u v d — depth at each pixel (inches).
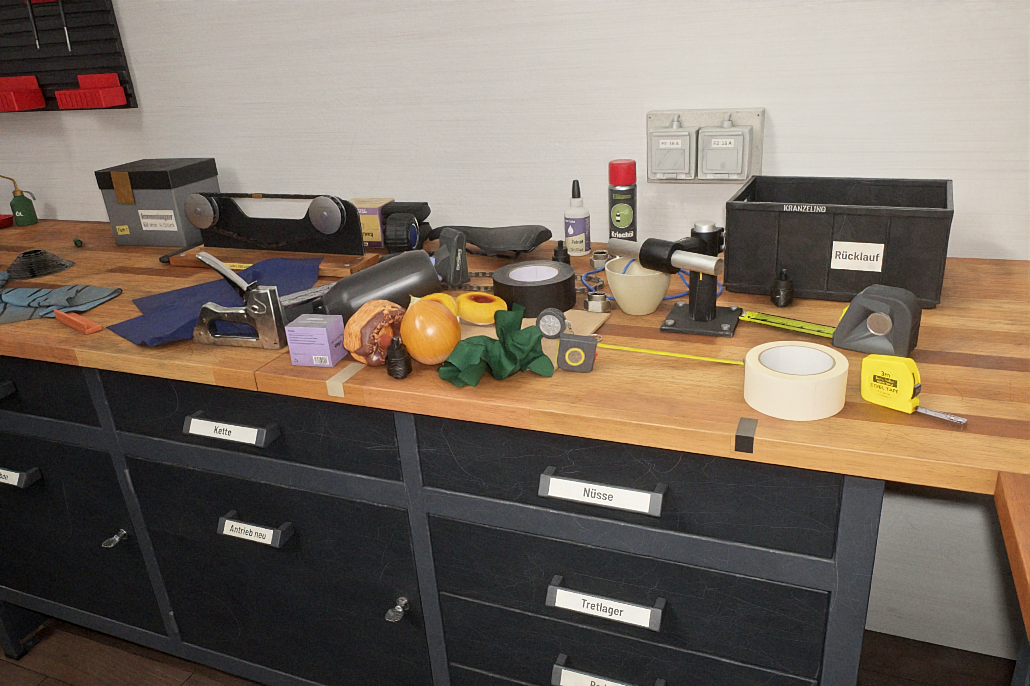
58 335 49.23
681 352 40.22
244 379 42.24
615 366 39.21
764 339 41.01
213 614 54.59
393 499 43.21
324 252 60.09
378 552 45.44
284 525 47.06
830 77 50.66
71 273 62.61
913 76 48.82
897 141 50.59
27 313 53.66
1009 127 47.93
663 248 38.75
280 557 49.16
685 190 57.12
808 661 36.83
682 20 52.77
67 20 71.58
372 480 43.25
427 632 46.49
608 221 60.34
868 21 48.62
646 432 33.86
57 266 63.72
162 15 68.81
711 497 35.35
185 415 47.29
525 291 45.04
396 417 40.72
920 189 47.56
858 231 43.11
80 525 56.70
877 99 50.09
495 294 46.89
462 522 41.92
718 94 53.73
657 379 37.52
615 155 58.13
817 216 43.78
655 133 52.64
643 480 36.40
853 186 49.18
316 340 41.06
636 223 55.63
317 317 42.20
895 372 32.63
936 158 50.11
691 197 57.15
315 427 43.39
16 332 50.32
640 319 44.85
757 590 36.37
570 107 58.04
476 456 39.73
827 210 43.27
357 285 44.41
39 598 63.42
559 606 39.46
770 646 37.33
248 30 66.05
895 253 42.70
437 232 61.23
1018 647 61.18
